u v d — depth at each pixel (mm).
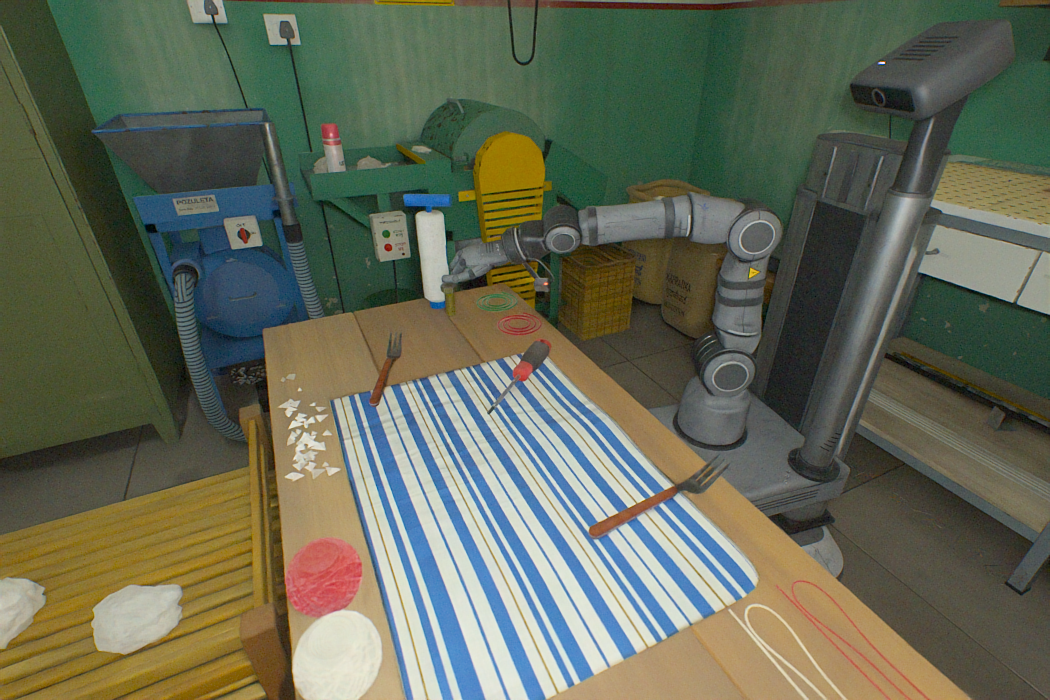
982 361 1815
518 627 483
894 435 1518
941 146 697
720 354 967
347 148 2083
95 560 910
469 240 1978
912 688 439
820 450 952
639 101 2540
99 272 1499
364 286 2366
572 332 2484
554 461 671
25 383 1545
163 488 1631
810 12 2082
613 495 622
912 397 1677
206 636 791
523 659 459
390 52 1998
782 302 1080
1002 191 1320
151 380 1689
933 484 1625
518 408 771
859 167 873
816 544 1135
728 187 2645
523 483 640
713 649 467
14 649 778
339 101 1998
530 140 1779
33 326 1491
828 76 2073
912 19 1778
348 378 846
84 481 1661
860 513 1528
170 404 1773
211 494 1045
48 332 1512
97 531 962
